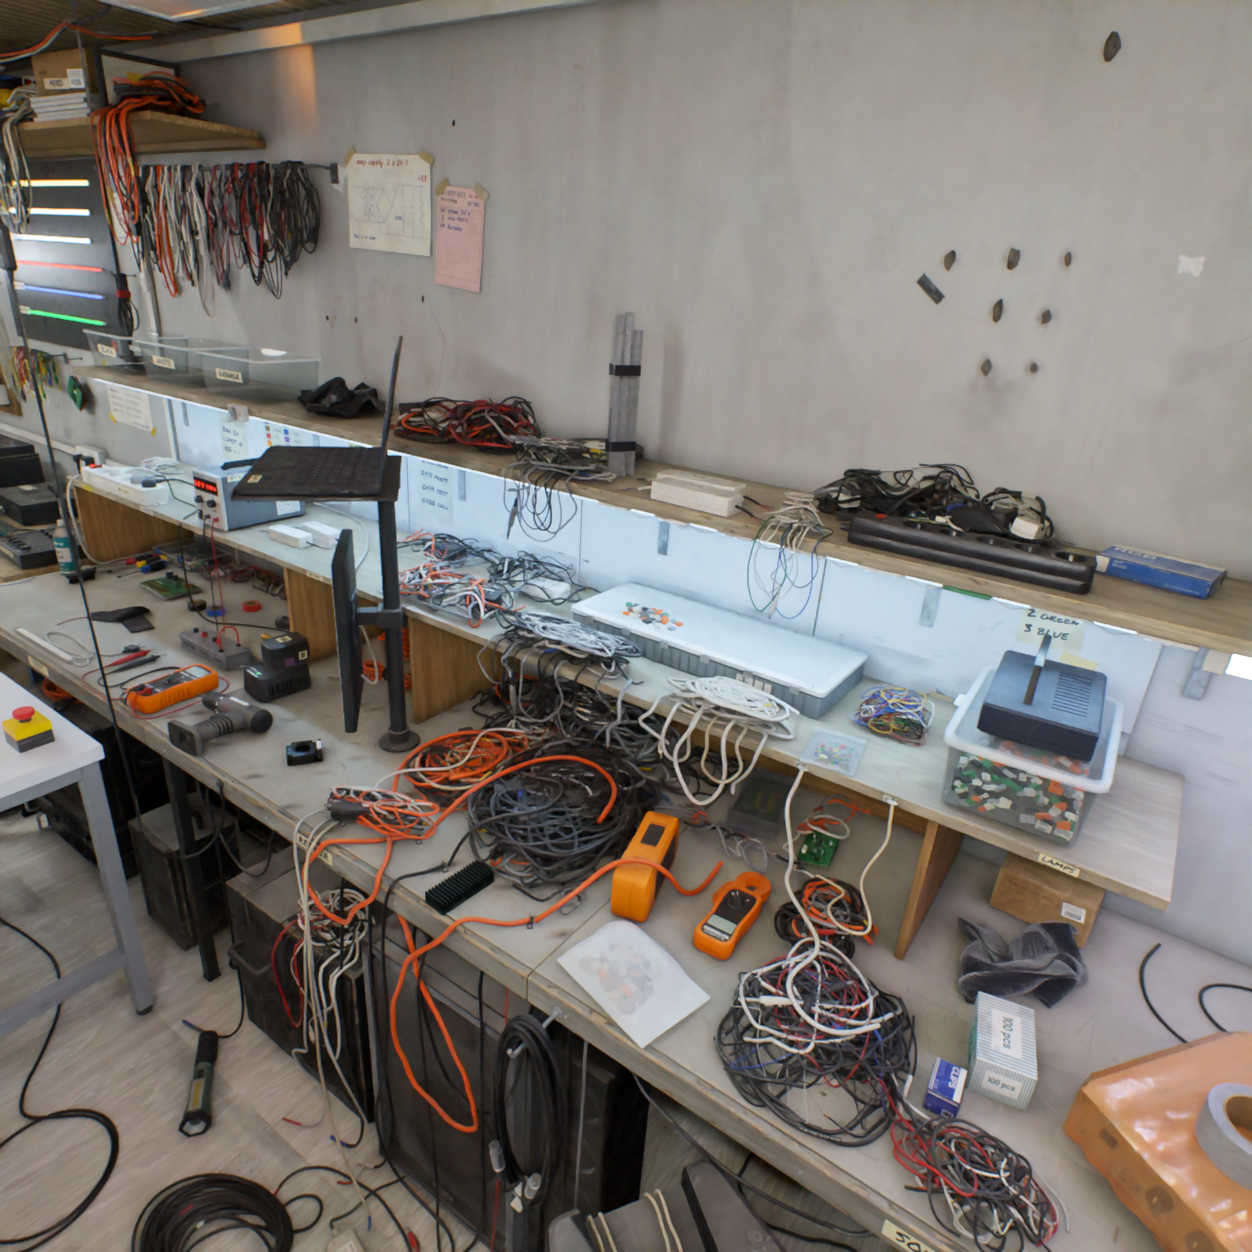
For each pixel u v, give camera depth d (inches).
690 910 55.15
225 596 100.34
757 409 62.18
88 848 99.33
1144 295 46.54
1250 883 52.26
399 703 70.07
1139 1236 37.49
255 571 104.67
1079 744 43.44
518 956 50.54
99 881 98.03
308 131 80.97
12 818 107.64
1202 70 42.40
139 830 86.56
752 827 62.99
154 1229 62.89
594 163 64.00
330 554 81.56
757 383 61.56
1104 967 52.67
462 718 76.74
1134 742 53.76
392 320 81.96
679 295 63.13
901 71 50.20
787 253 57.43
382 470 61.12
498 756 71.13
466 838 57.08
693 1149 72.20
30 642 85.73
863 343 56.25
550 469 60.64
